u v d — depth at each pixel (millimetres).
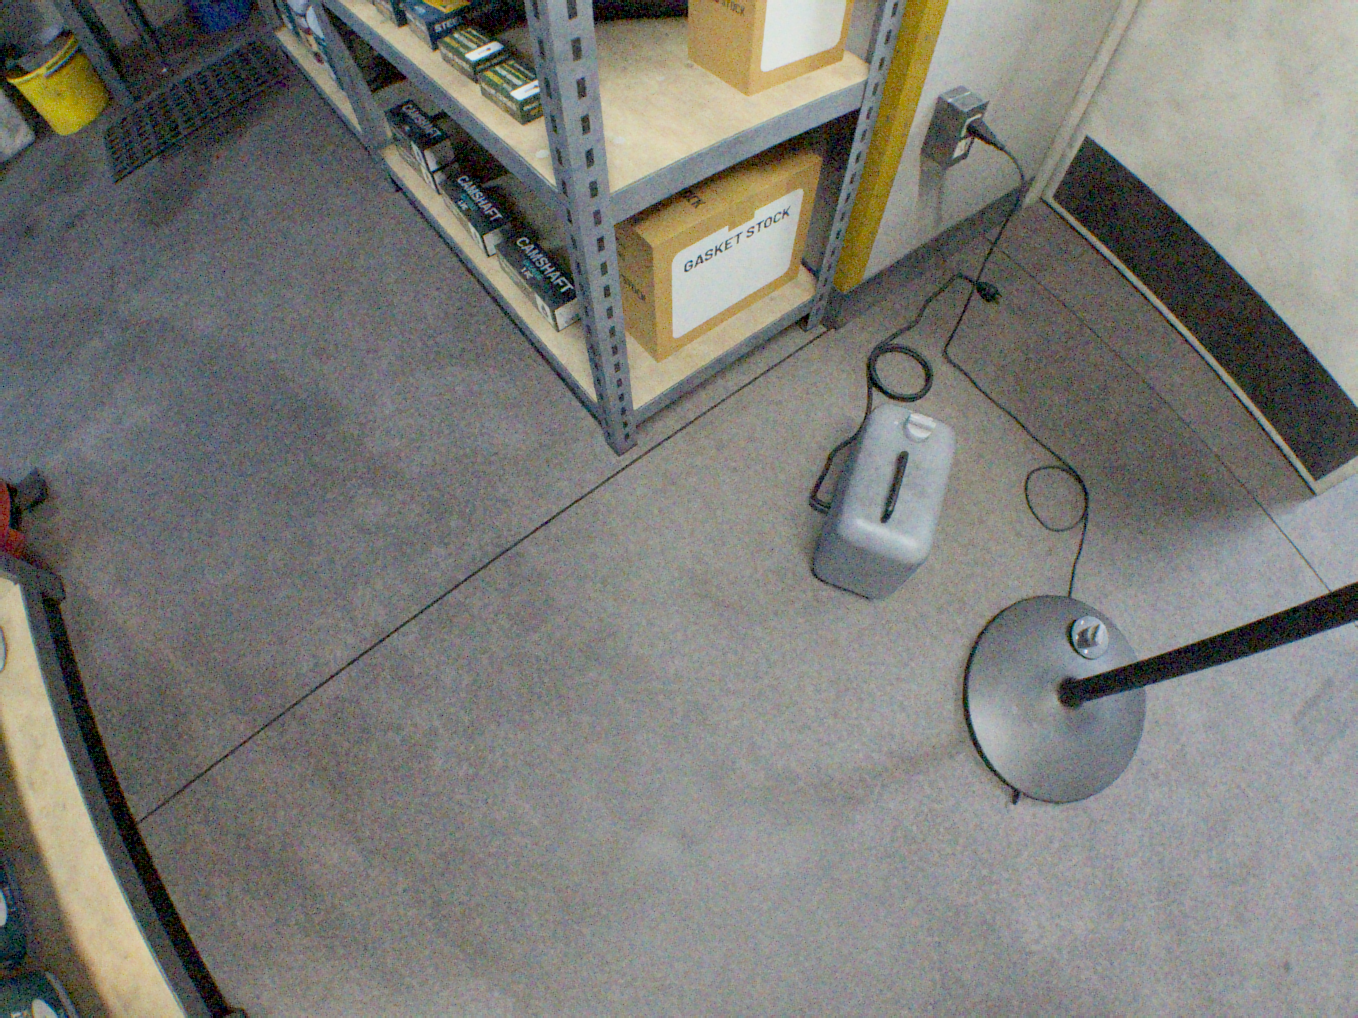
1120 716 912
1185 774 895
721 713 946
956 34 704
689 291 947
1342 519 1072
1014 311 1237
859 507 831
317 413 1132
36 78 1344
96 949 660
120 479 1079
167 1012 638
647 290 908
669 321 976
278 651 965
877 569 875
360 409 1135
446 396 1144
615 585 1018
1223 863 834
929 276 1265
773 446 1111
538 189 667
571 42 454
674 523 1057
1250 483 1100
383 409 1134
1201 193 1014
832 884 852
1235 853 838
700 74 713
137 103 1599
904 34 676
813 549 1043
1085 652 939
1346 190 761
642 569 1028
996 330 1217
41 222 1400
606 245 680
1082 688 857
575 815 887
